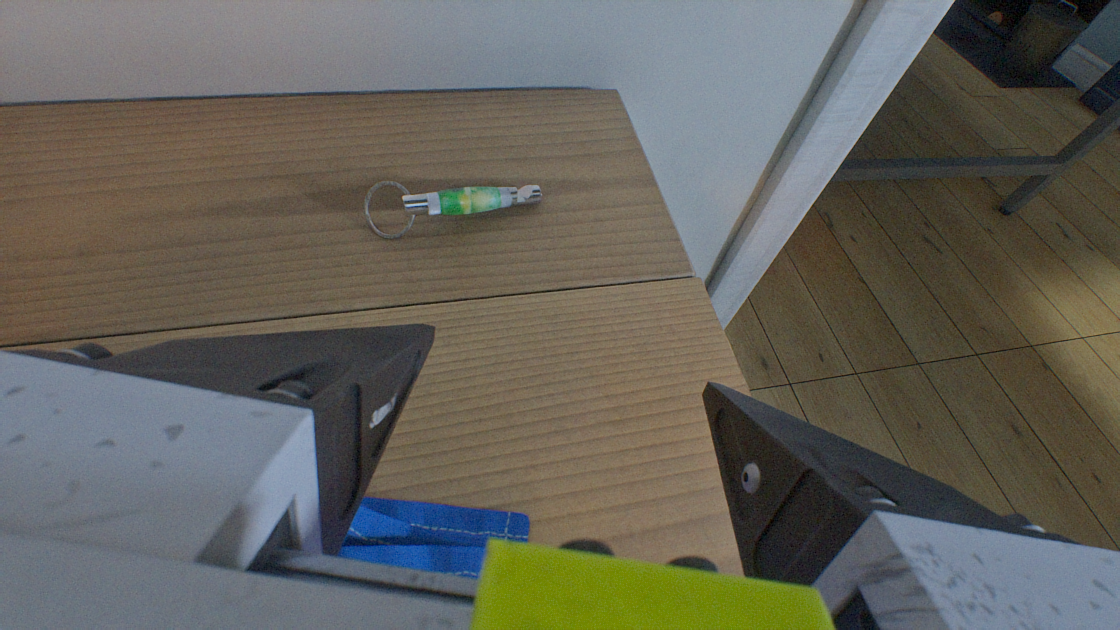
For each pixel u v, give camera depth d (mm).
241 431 51
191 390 55
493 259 242
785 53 369
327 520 70
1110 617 56
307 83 319
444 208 239
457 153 288
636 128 404
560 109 325
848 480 82
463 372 204
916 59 2165
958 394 1132
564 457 187
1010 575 58
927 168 1292
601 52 341
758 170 476
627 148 306
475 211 249
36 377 51
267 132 283
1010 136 1850
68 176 248
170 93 307
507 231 254
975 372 1174
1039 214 1574
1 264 214
